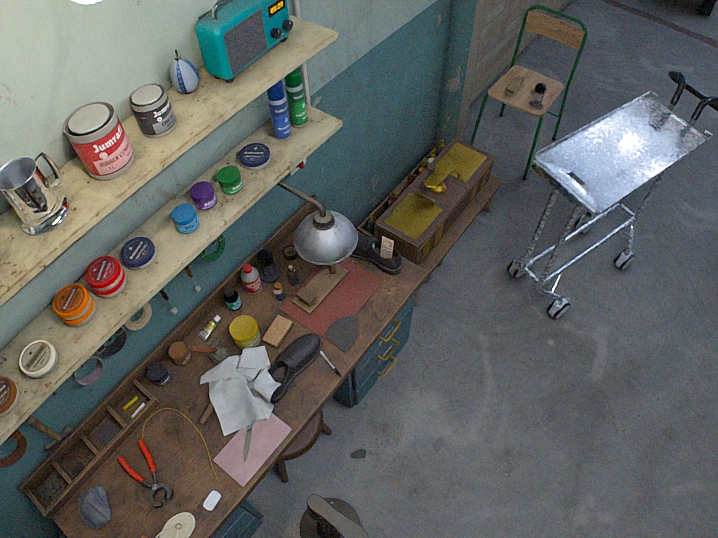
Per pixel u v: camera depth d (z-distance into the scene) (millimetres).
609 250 2710
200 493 1506
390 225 2314
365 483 2091
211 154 1476
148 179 1060
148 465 1546
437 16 2154
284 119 1478
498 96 2771
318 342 1748
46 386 1112
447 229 2490
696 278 2584
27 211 924
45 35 898
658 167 1818
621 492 2005
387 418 2247
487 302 2559
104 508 1462
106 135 966
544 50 3799
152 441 1602
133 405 1673
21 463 1420
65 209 991
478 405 2262
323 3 1520
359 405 2286
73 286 1196
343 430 2224
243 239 1839
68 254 1223
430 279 2649
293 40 1309
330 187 2172
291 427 1619
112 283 1215
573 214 1872
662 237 2747
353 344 1775
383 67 2014
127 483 1525
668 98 3454
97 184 1038
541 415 2219
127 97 1137
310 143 1528
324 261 1544
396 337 2149
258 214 1836
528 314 2510
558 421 2199
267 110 1579
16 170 933
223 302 1892
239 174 1390
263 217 1873
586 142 1901
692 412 2176
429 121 2683
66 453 1557
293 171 1788
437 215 2337
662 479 2019
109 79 1073
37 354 1127
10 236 969
